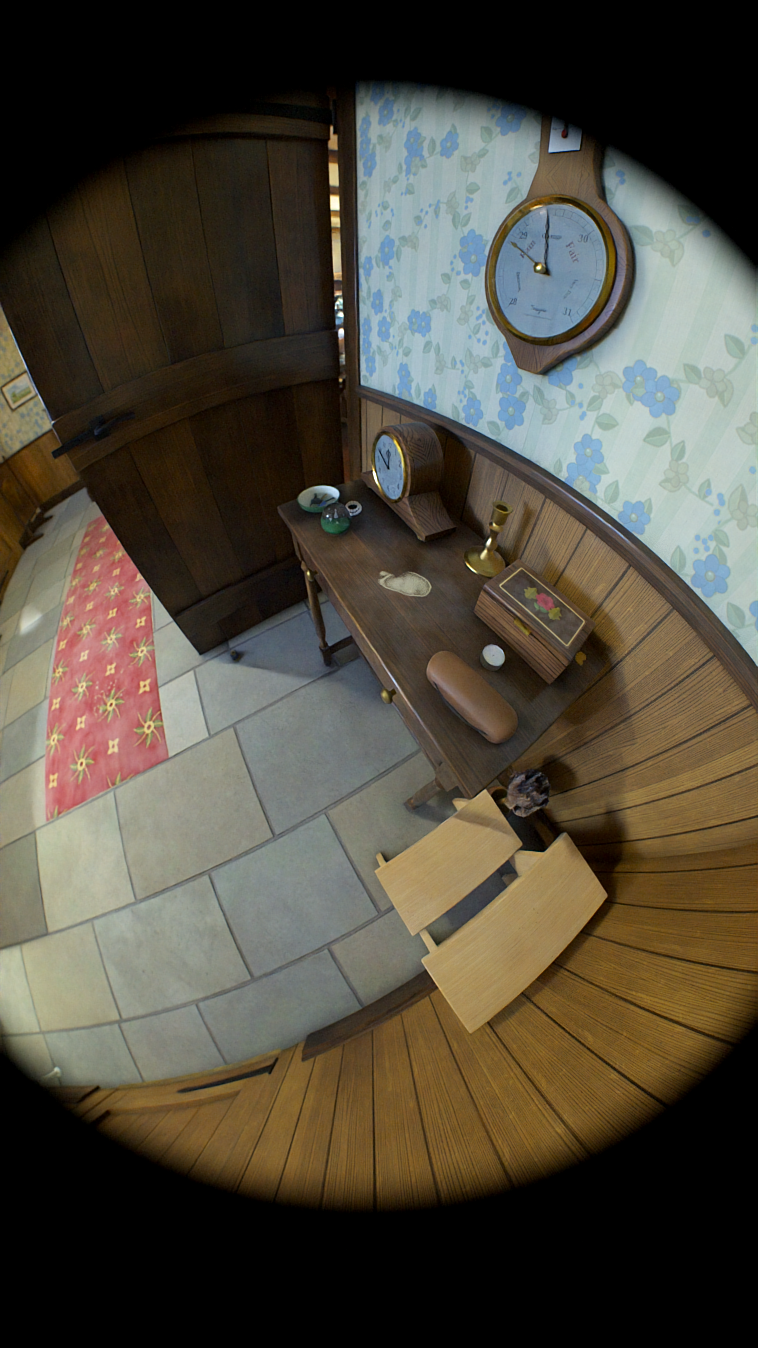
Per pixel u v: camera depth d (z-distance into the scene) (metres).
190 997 0.581
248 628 1.411
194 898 0.785
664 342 0.171
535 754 0.789
